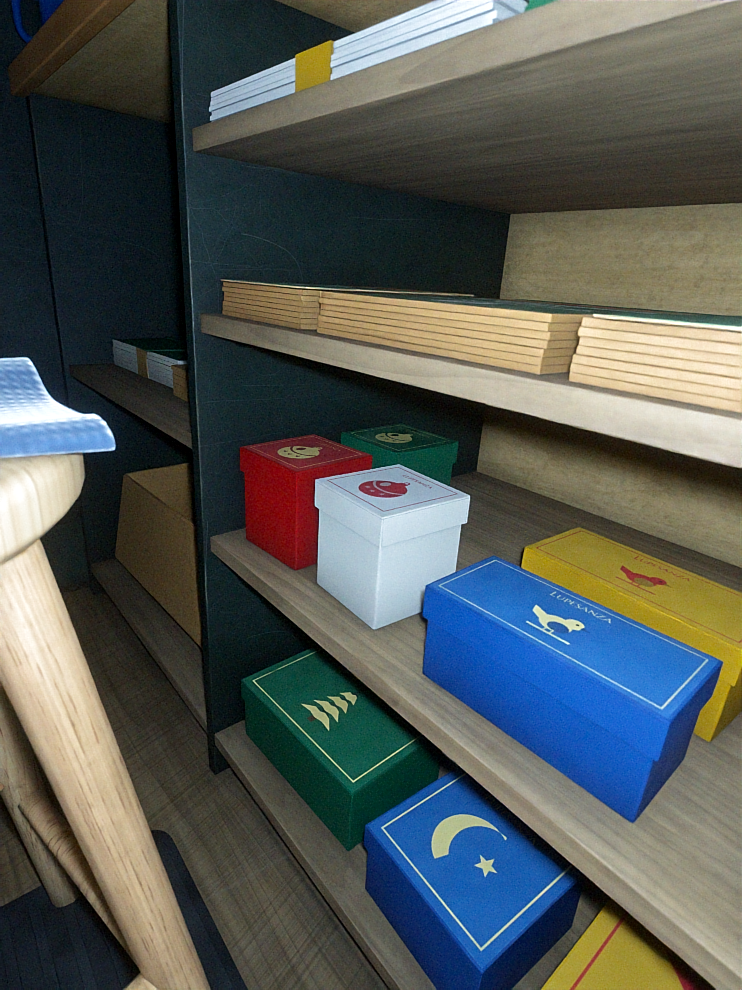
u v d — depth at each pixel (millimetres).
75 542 1158
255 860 646
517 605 388
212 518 629
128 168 950
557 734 348
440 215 705
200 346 560
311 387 660
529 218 764
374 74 321
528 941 459
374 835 517
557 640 352
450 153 443
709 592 421
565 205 673
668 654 345
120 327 1018
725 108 299
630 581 430
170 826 679
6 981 522
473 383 307
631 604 408
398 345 366
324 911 599
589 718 326
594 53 241
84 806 279
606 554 472
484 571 431
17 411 267
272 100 413
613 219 680
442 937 453
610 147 394
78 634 1017
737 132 340
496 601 391
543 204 676
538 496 822
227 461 619
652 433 238
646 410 238
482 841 517
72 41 617
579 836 312
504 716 378
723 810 334
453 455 670
